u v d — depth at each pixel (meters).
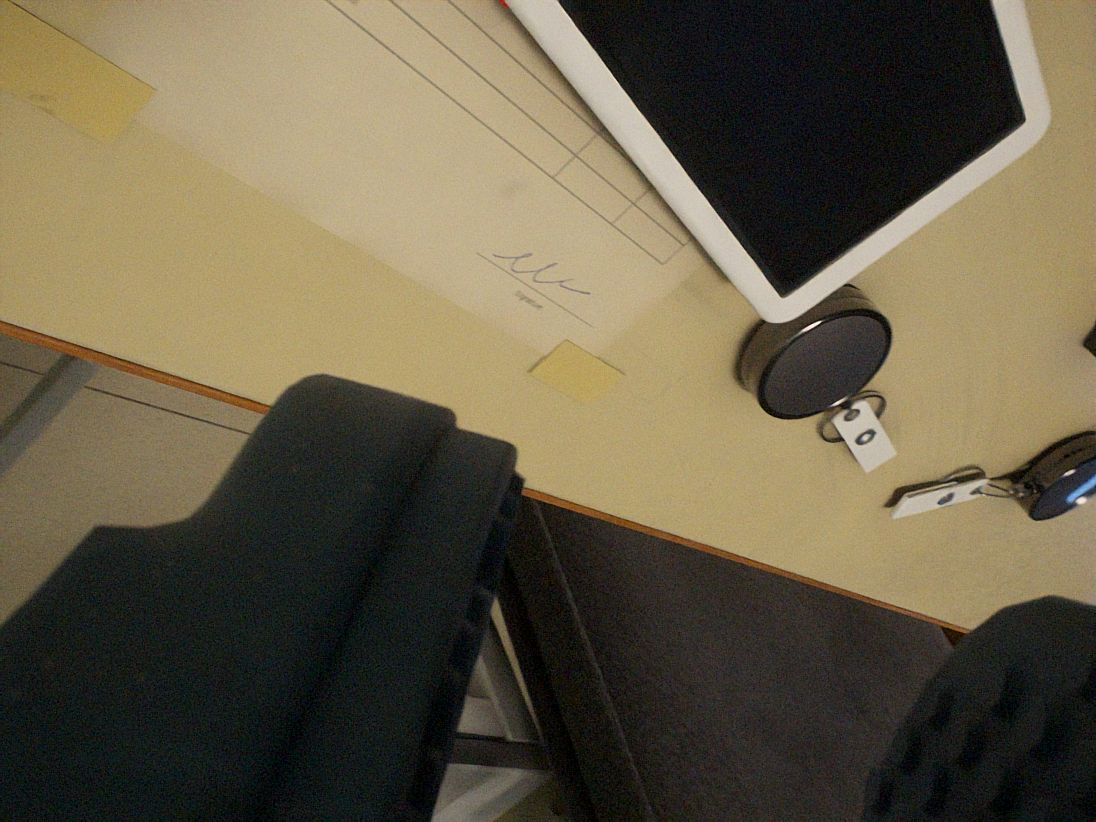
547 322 0.272
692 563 0.594
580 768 0.472
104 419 1.263
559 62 0.194
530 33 0.189
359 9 0.192
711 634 0.557
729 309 0.297
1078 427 0.441
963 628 0.581
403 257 0.239
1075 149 0.302
